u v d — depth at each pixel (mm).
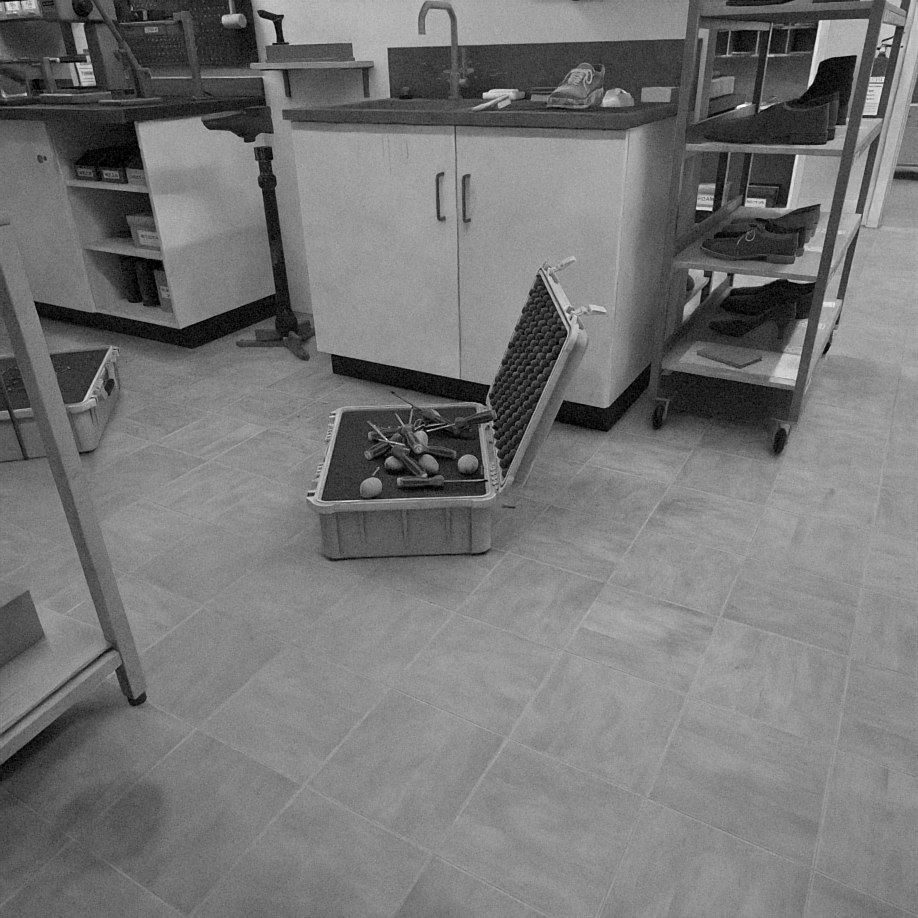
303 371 2778
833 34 4400
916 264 3905
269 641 1501
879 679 1376
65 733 1307
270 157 2693
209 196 2910
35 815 1165
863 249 4211
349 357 2681
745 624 1514
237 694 1379
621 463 2110
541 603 1585
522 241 2094
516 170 2017
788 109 1905
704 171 5030
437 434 1952
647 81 2277
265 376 2743
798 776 1198
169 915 1026
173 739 1291
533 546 1768
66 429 1112
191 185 2827
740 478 2023
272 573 1698
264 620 1557
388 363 2523
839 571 1658
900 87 4337
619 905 1024
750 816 1137
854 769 1207
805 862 1072
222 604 1606
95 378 2323
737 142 1922
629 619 1535
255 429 2356
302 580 1673
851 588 1606
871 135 2172
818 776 1197
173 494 2015
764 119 1888
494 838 1115
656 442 2217
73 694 1217
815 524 1822
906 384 2549
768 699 1339
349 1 2670
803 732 1273
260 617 1566
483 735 1283
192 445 2268
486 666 1427
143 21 2808
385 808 1164
